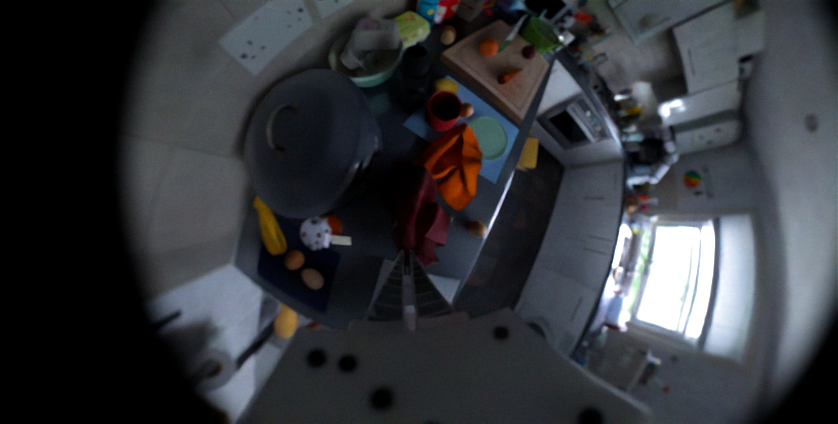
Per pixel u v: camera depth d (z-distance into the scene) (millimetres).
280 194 96
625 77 1063
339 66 211
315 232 148
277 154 95
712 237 439
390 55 296
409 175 301
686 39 341
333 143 150
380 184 285
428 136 354
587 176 1597
